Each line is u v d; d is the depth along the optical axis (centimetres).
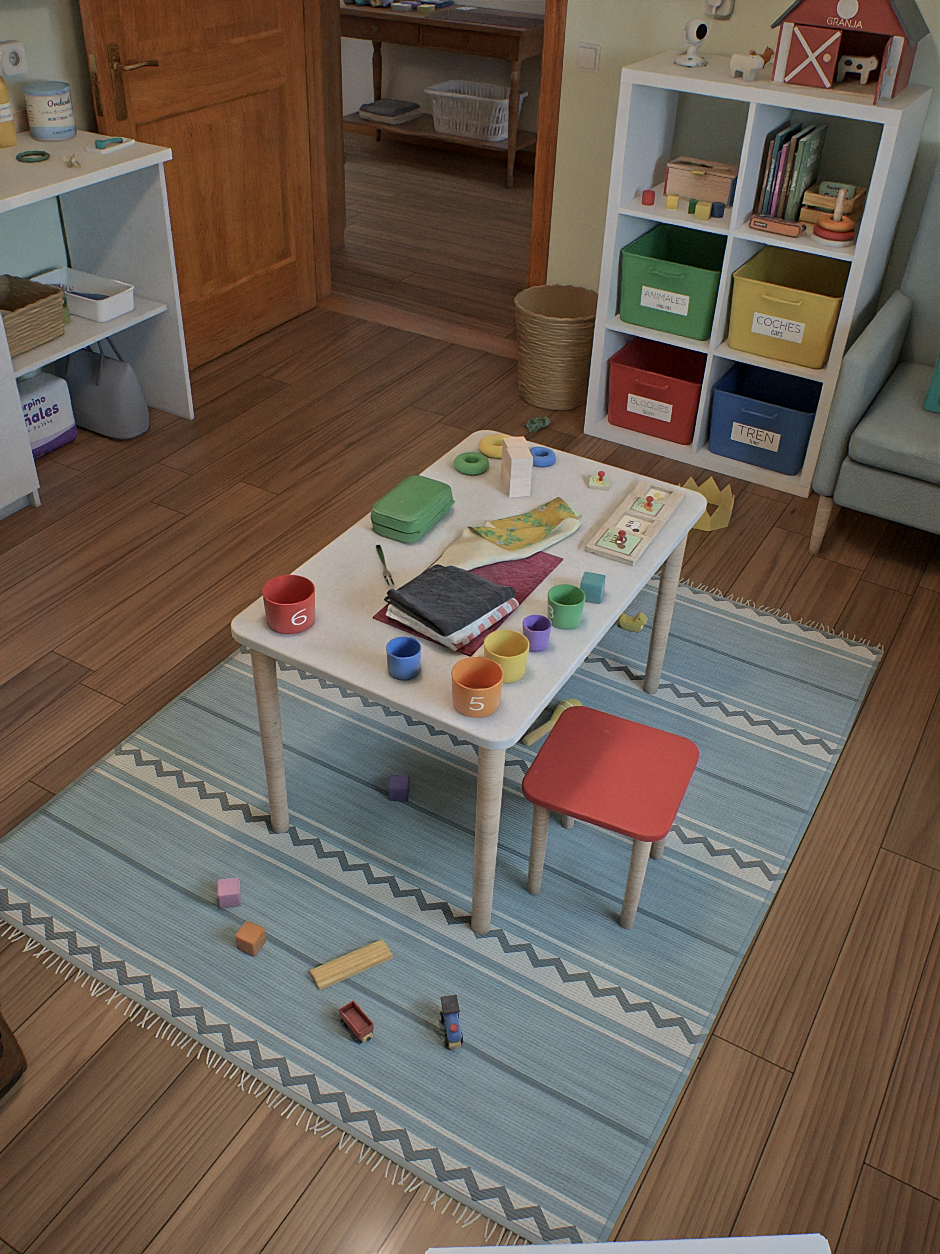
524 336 365.1
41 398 330.4
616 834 224.0
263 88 374.1
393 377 393.7
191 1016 187.8
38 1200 162.4
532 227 376.4
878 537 318.6
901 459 275.9
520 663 177.9
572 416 373.6
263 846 218.6
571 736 204.2
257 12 359.7
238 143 373.3
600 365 347.6
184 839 219.2
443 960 198.6
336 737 244.1
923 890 215.1
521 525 218.2
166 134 344.2
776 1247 110.0
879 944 204.6
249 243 395.6
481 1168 168.5
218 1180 166.0
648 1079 181.2
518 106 561.0
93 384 342.9
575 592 193.4
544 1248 109.4
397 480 335.6
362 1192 165.4
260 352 407.6
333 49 449.7
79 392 346.9
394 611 188.4
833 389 313.0
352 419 366.8
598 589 196.2
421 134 596.3
